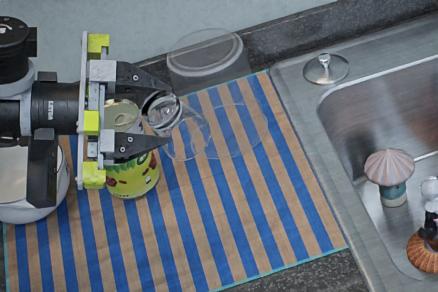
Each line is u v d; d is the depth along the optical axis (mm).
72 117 855
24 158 1163
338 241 1013
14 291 1026
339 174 1095
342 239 1014
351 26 1306
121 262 1038
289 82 1251
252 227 1050
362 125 1277
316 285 971
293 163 1124
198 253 1031
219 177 1125
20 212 1063
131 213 1099
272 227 1045
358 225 1026
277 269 995
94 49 893
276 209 1067
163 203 1104
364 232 1016
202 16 1242
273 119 1196
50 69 1218
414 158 1340
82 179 842
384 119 1283
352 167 1313
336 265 988
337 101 1238
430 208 1131
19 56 810
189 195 1108
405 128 1303
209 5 1235
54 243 1078
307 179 1098
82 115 852
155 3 1206
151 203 1107
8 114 839
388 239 1231
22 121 844
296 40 1292
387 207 1277
